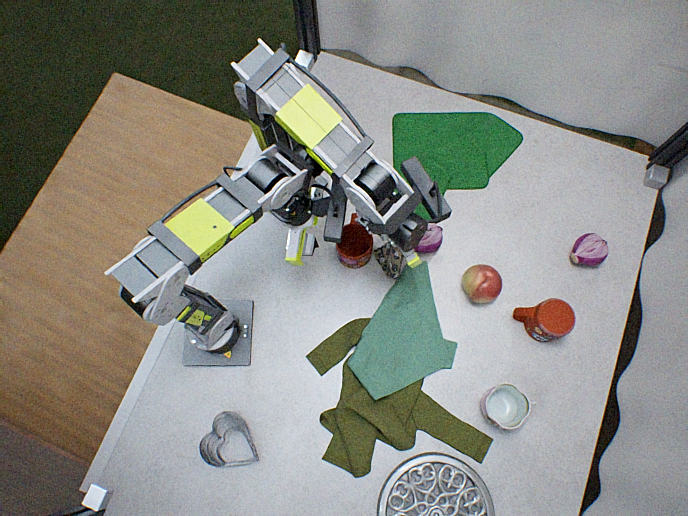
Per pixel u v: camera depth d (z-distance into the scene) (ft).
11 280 6.482
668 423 2.932
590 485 4.976
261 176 2.608
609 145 4.088
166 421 3.570
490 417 3.278
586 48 3.400
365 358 3.566
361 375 3.501
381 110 4.208
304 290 3.808
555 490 3.408
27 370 6.172
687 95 3.519
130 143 6.981
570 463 3.452
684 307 3.187
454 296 3.776
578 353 3.649
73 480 5.233
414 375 3.551
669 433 2.904
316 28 4.059
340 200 2.945
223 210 2.502
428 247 3.699
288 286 3.818
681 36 3.093
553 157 4.067
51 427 5.988
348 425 3.435
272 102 2.549
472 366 3.637
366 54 4.288
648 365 3.357
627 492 3.044
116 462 3.502
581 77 3.649
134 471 3.485
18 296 6.424
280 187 2.591
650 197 3.962
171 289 2.373
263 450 3.508
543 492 3.406
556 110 4.059
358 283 3.815
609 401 5.282
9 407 6.057
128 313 6.341
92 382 6.121
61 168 6.896
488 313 3.738
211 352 3.587
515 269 3.824
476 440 3.489
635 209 3.937
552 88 3.855
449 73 4.059
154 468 3.488
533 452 3.475
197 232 2.409
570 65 3.584
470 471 3.378
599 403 3.554
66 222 6.683
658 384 3.089
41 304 6.391
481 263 3.841
